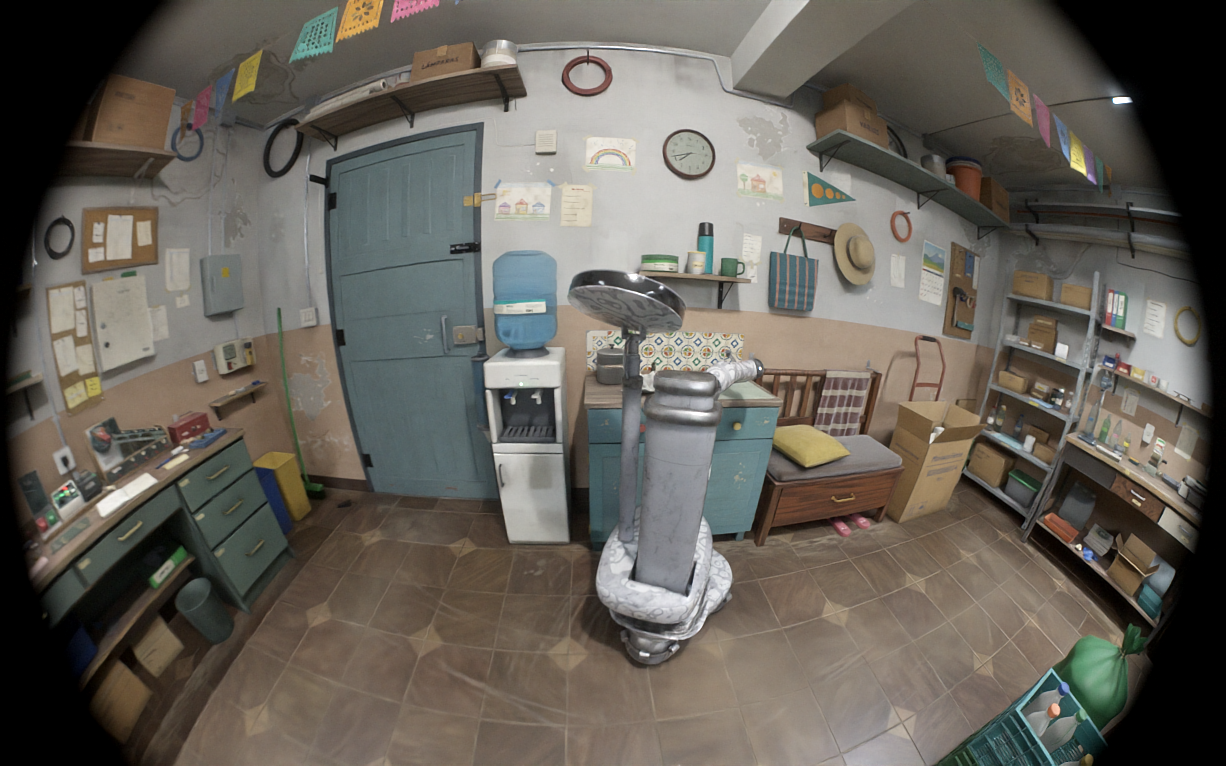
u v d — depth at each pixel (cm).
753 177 140.2
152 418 67.8
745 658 99.5
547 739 72.9
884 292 163.0
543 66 114.9
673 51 112.4
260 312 142.6
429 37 88.1
